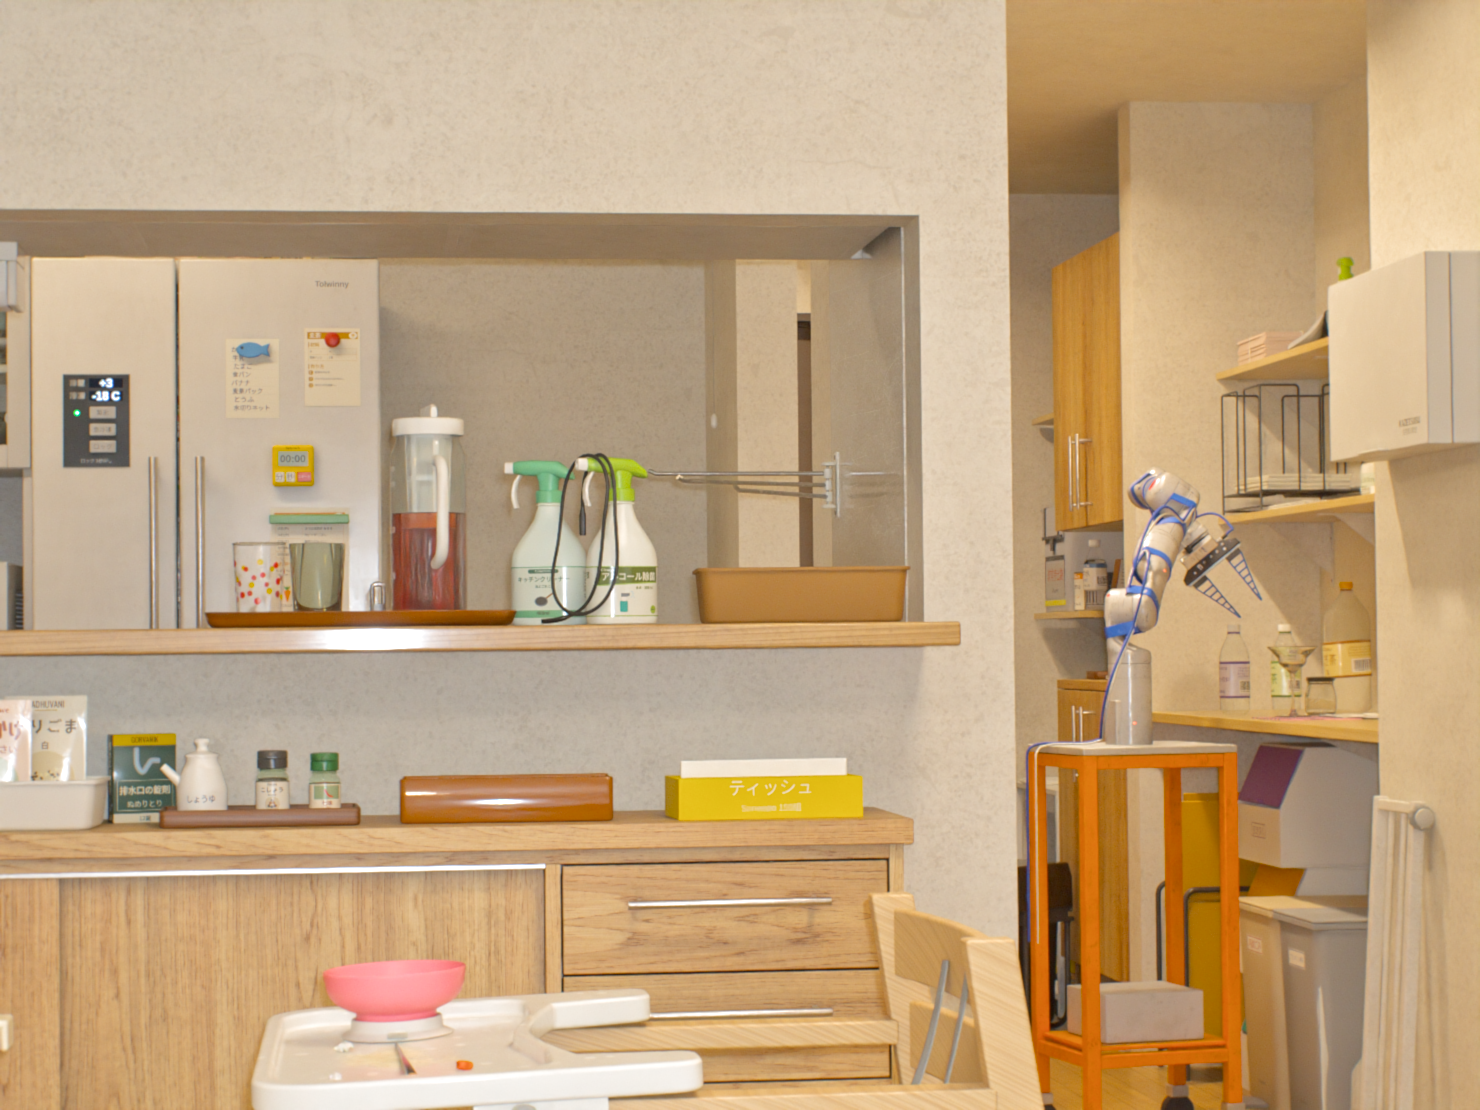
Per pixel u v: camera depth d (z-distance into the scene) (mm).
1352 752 6838
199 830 3605
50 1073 3585
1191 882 7243
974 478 4016
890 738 3992
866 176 4012
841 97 4011
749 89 3996
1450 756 5365
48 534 5686
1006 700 4012
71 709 3717
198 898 3630
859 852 3704
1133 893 7591
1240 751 7558
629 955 3666
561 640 3694
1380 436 5398
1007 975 2363
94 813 3651
